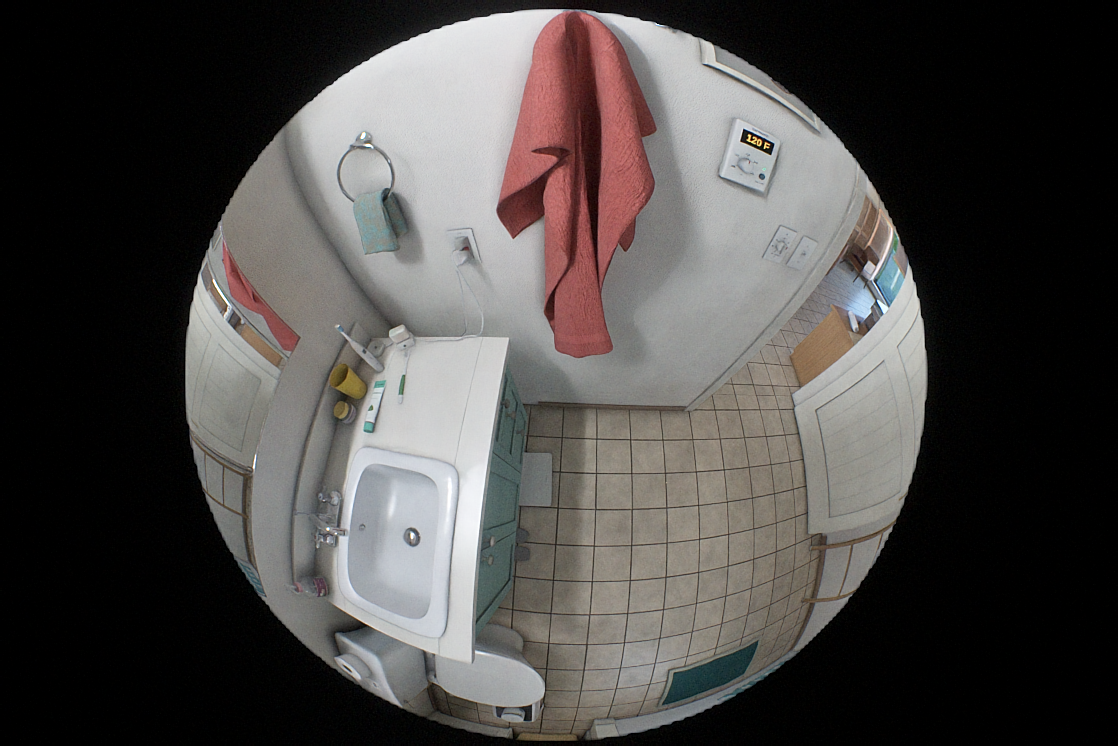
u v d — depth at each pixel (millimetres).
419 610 423
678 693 542
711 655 704
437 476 552
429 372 709
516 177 385
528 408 1555
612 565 1103
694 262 592
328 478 544
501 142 368
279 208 298
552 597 1027
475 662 540
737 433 1416
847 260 2813
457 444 604
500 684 480
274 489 361
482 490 550
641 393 1335
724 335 845
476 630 469
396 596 456
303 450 495
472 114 307
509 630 898
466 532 501
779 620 702
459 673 495
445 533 487
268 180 201
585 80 227
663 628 883
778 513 1125
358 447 595
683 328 839
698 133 303
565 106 221
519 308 815
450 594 424
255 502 279
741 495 1223
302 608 254
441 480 548
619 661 792
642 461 1374
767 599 838
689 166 373
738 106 211
